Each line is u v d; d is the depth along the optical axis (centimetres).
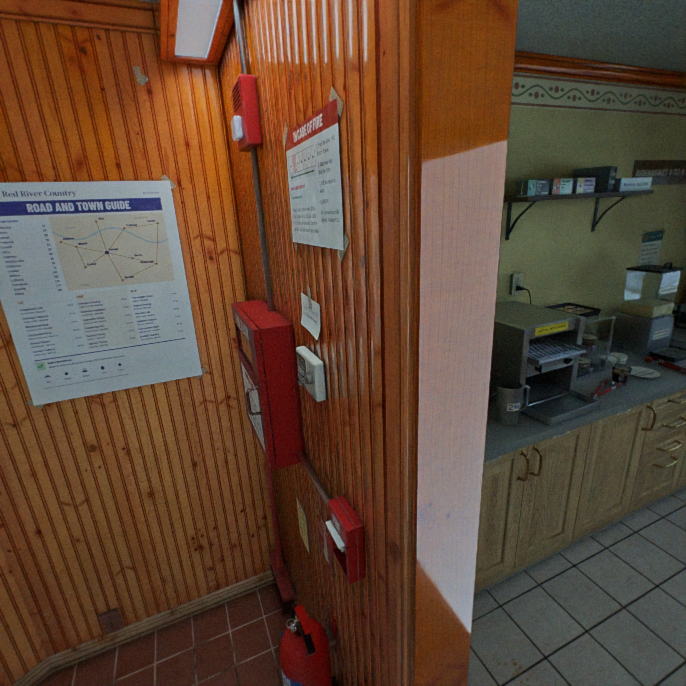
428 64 39.1
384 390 55.8
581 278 236.3
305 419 106.5
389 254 48.0
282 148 84.4
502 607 184.6
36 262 128.0
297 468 127.7
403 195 43.8
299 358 91.5
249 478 182.4
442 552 61.1
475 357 52.6
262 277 126.3
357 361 67.2
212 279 151.8
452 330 49.7
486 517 167.0
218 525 182.4
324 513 105.0
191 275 148.4
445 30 38.9
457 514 60.0
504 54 42.2
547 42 165.3
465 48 40.2
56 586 159.9
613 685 152.8
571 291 235.8
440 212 44.3
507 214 200.3
